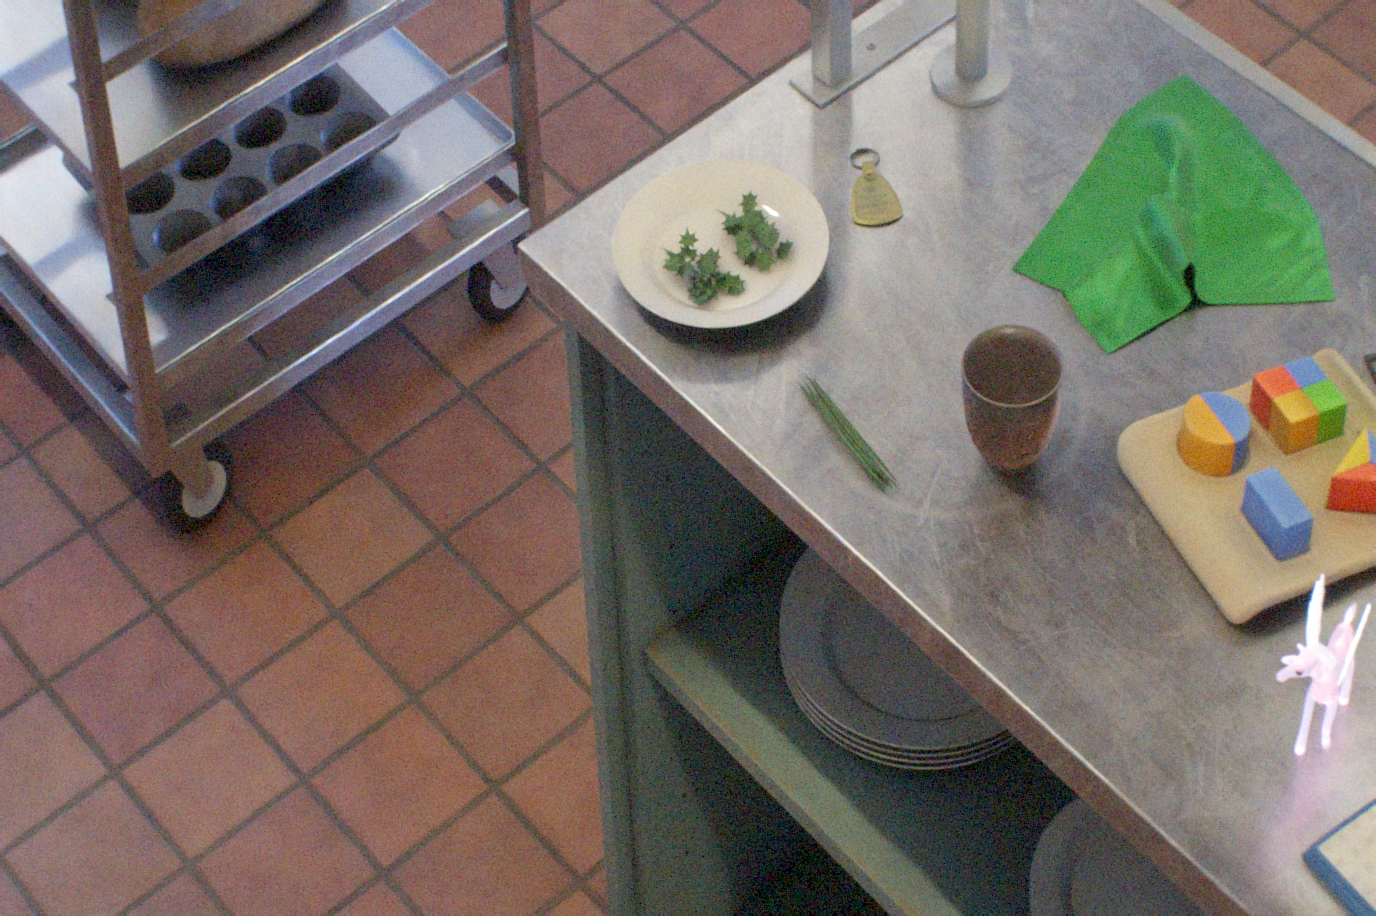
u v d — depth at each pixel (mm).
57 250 3541
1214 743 1985
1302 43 4021
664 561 2584
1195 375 2215
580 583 3433
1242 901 1899
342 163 3424
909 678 2541
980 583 2089
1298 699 2006
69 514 3545
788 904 2898
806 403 2215
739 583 2660
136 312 3269
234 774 3271
